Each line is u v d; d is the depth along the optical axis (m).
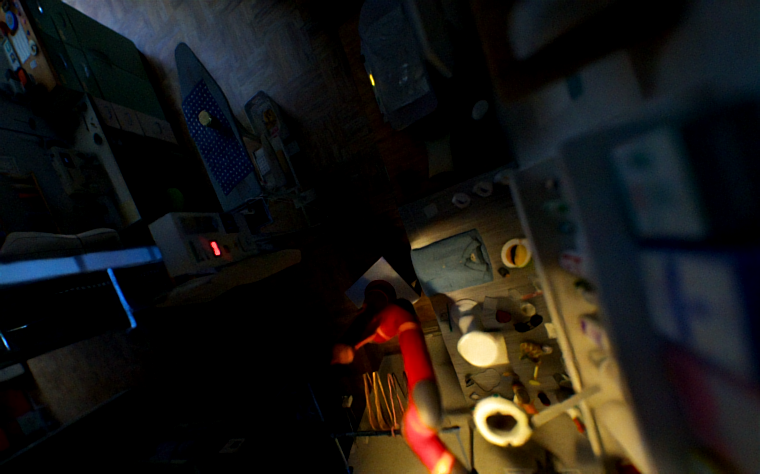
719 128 0.248
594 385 0.745
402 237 2.089
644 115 0.341
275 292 2.657
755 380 0.262
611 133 0.356
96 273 1.791
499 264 1.108
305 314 2.585
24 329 1.621
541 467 0.754
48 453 3.052
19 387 5.307
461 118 1.129
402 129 1.220
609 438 0.760
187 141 2.639
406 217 1.201
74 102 2.008
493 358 0.856
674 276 0.318
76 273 0.751
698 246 0.301
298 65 2.086
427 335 1.823
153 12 2.454
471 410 1.266
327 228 2.302
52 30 1.903
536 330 1.112
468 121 1.053
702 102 0.321
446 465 0.657
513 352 1.163
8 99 1.884
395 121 1.107
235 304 2.889
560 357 1.102
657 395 0.400
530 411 1.150
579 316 0.716
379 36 1.060
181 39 2.411
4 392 5.127
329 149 2.144
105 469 3.429
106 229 1.914
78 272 0.749
